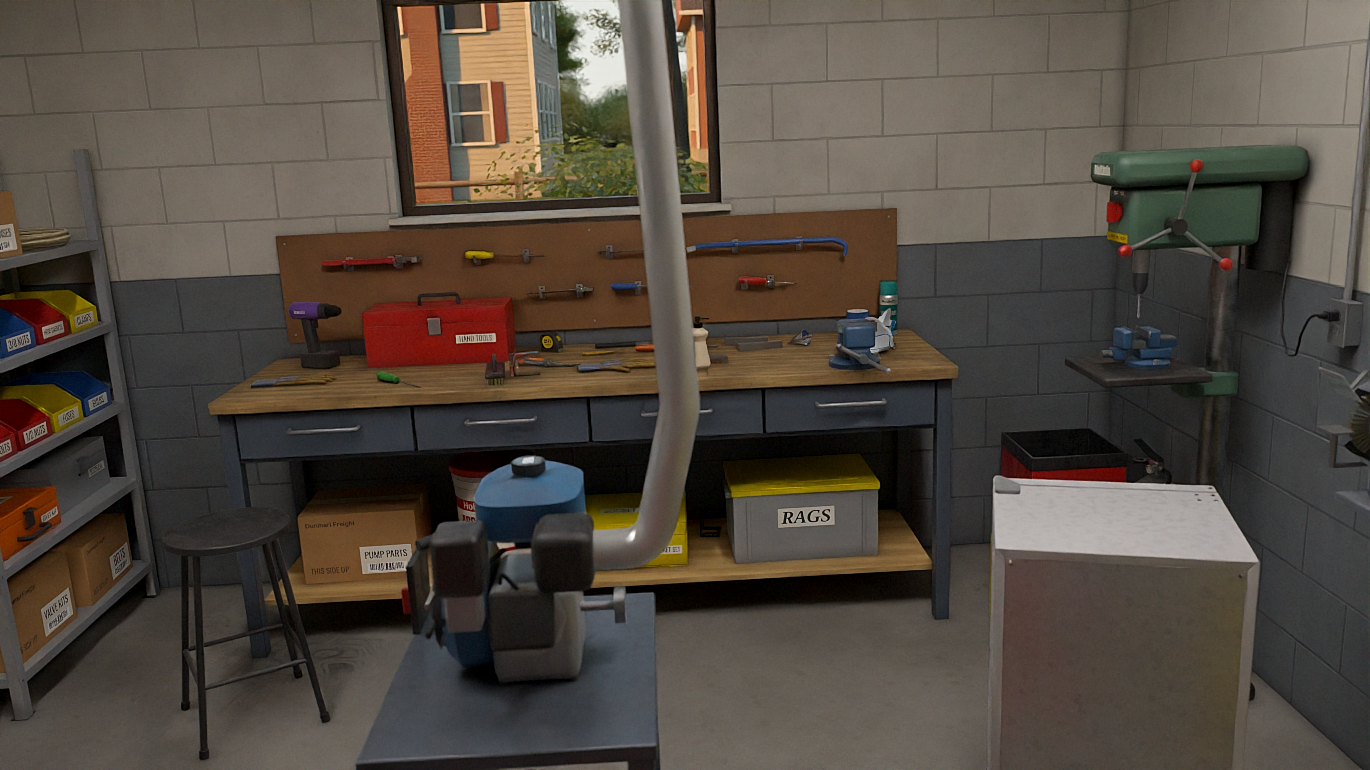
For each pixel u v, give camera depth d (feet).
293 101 13.074
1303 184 9.857
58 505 12.211
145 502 13.974
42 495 11.908
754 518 12.746
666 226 5.817
